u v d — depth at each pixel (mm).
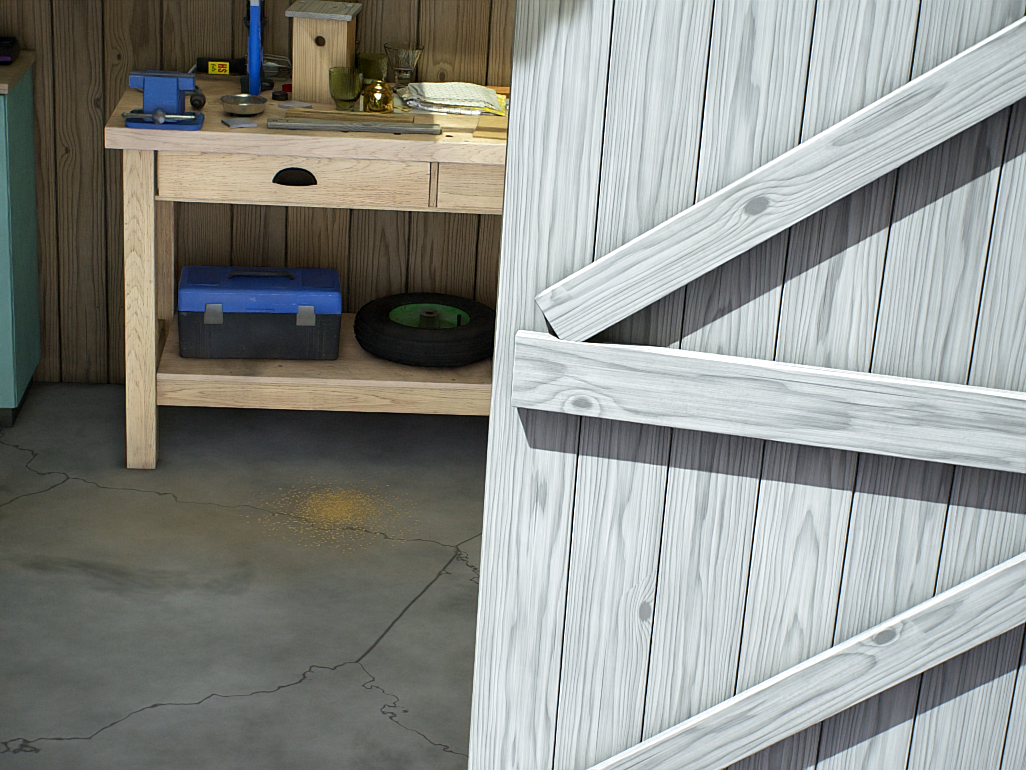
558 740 2655
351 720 3619
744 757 2582
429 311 4838
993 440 2359
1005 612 2435
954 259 2314
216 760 3463
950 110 2233
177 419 4944
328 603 4052
